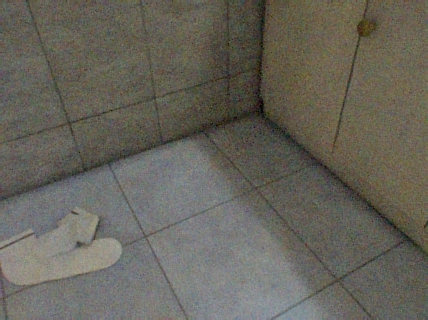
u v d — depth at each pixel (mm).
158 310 785
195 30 1033
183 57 1063
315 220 958
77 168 1100
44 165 1041
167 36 1002
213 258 878
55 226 963
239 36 1116
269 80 1201
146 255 889
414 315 764
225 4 1033
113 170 1121
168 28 990
